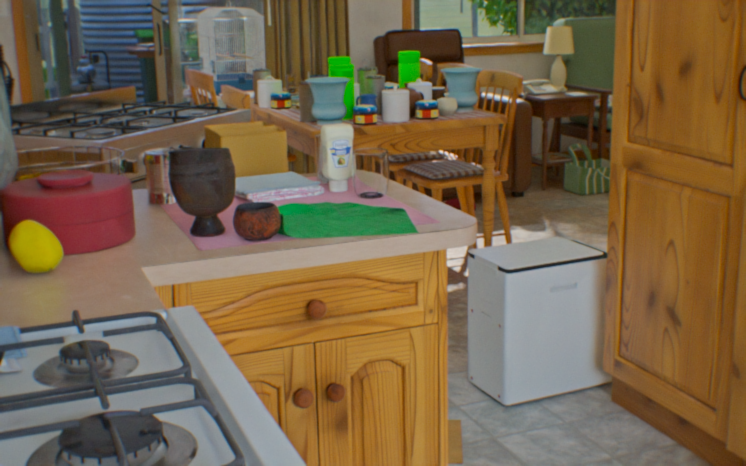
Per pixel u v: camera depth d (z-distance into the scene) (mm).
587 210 5895
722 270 2622
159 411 953
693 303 2733
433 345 1932
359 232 1844
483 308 3246
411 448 1966
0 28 5789
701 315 2707
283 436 955
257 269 1736
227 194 1816
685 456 2851
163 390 1099
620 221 3016
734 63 2493
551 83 6715
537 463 2830
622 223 3012
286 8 6360
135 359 1185
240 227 1784
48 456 942
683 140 2697
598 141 6582
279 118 4499
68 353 1145
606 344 3155
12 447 970
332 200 2123
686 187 2725
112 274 1615
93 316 1410
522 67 7114
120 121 3543
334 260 1787
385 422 1931
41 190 1762
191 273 1694
